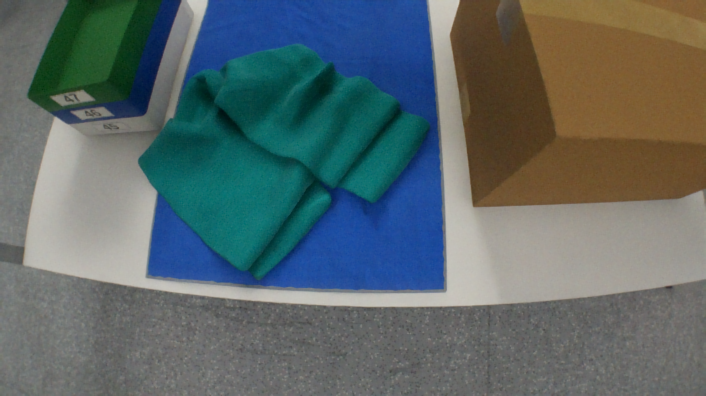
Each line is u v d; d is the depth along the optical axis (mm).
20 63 847
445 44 506
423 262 412
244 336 616
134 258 415
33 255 413
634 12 261
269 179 426
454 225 426
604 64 241
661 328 595
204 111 446
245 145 438
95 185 446
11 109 790
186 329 618
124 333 611
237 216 413
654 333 593
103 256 415
